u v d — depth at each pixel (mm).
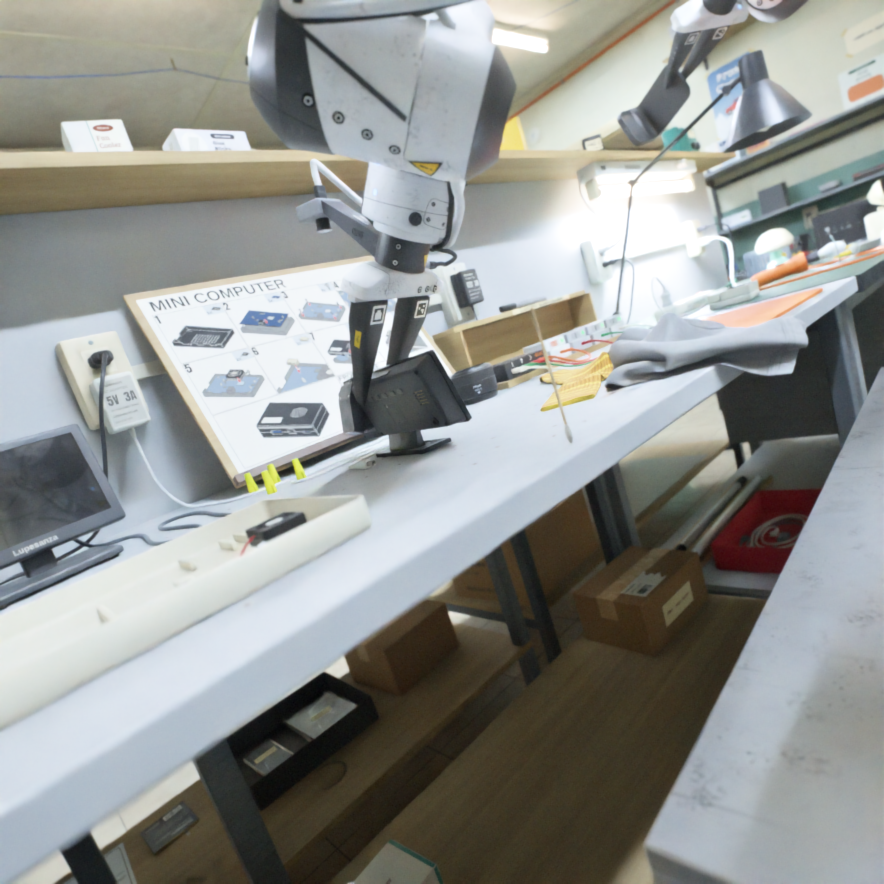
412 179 467
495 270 1292
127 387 715
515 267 1339
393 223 485
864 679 316
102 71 2524
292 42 341
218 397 758
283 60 344
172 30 2418
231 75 2876
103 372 665
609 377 572
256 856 849
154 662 250
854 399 936
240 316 840
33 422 707
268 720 1344
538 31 3440
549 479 354
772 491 1592
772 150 3265
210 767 816
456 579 1686
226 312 832
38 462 566
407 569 278
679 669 1067
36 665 236
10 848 171
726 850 249
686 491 2426
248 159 788
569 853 773
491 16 428
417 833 892
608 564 1325
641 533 2162
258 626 252
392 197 476
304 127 375
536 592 1416
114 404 704
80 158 652
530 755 978
